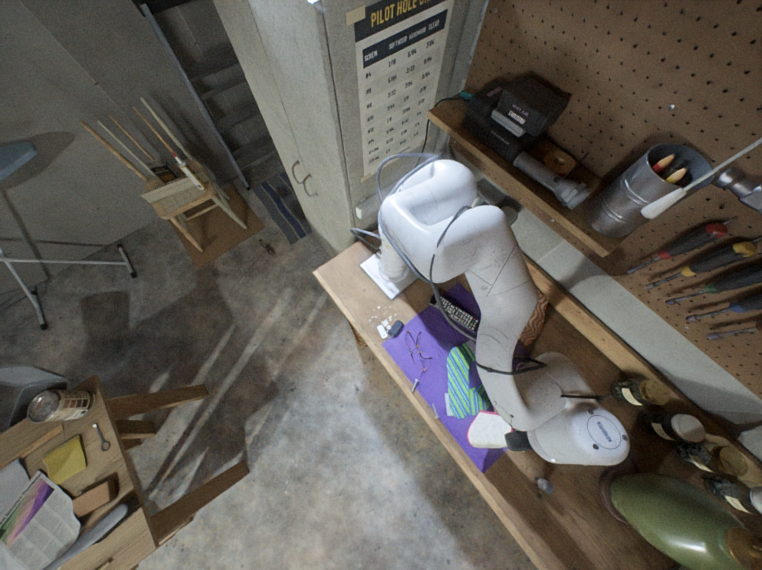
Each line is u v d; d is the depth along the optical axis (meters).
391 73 0.622
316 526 1.448
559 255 0.830
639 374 0.823
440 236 0.344
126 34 1.391
